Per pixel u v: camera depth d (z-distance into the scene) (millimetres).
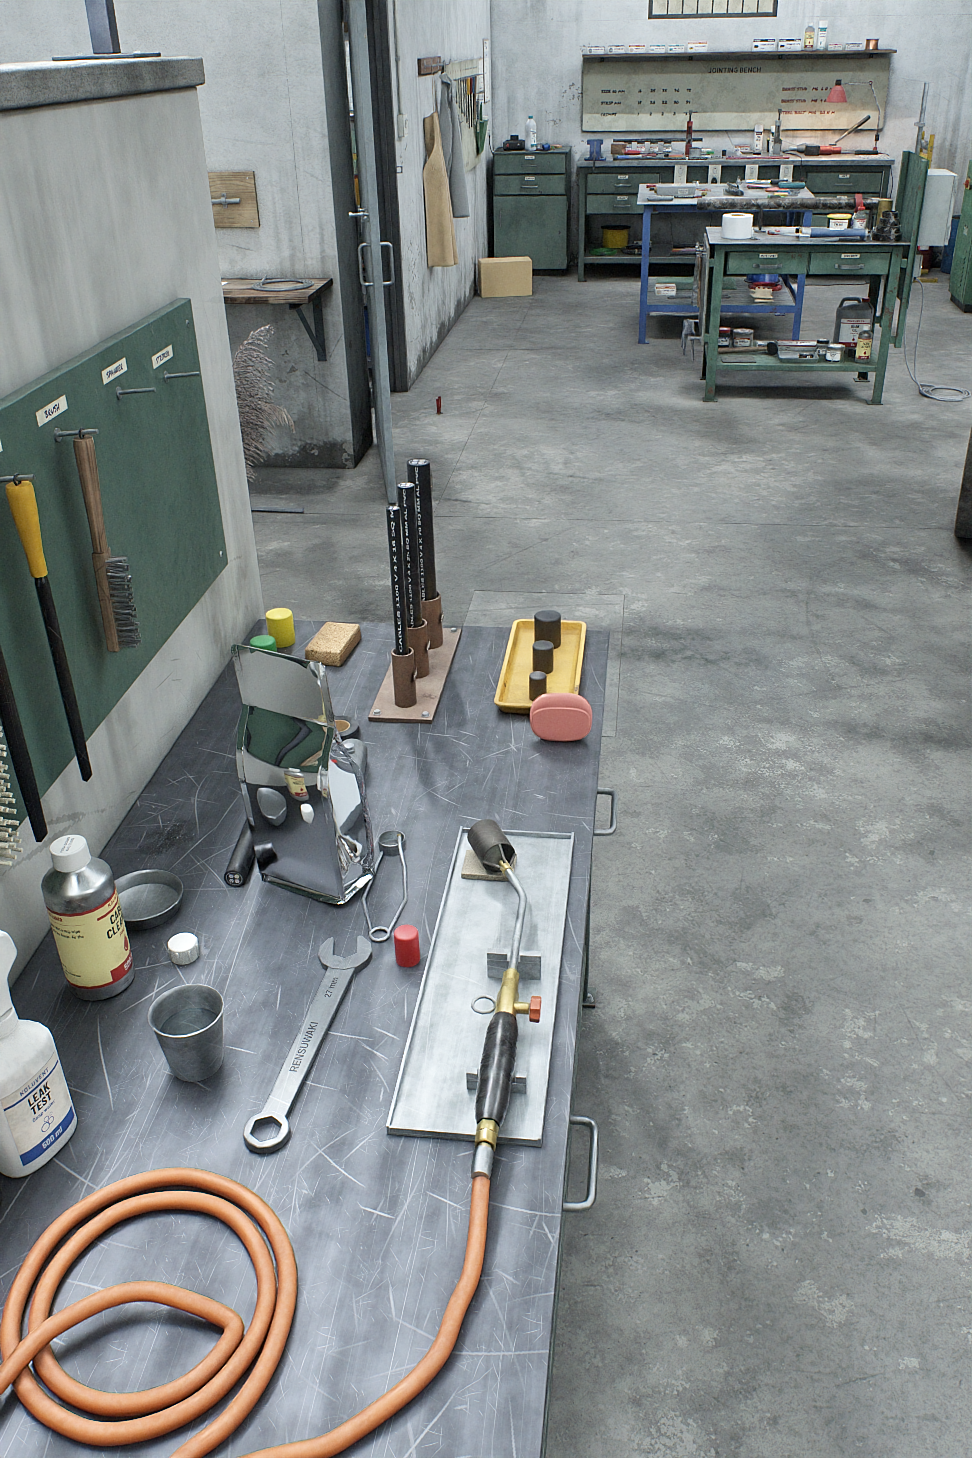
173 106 1669
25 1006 1299
